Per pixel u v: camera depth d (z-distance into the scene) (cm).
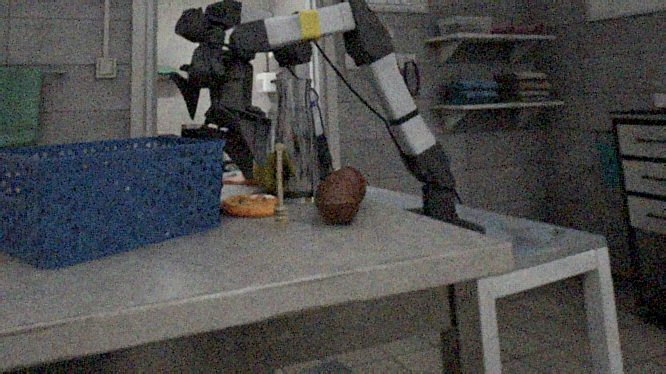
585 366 186.3
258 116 89.1
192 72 94.7
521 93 290.7
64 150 78.0
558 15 314.2
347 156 270.5
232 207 79.1
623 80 276.7
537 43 327.3
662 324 217.1
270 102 550.0
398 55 290.8
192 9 121.1
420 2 302.7
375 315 57.2
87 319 43.8
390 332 57.5
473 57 311.8
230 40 101.0
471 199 294.2
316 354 54.1
